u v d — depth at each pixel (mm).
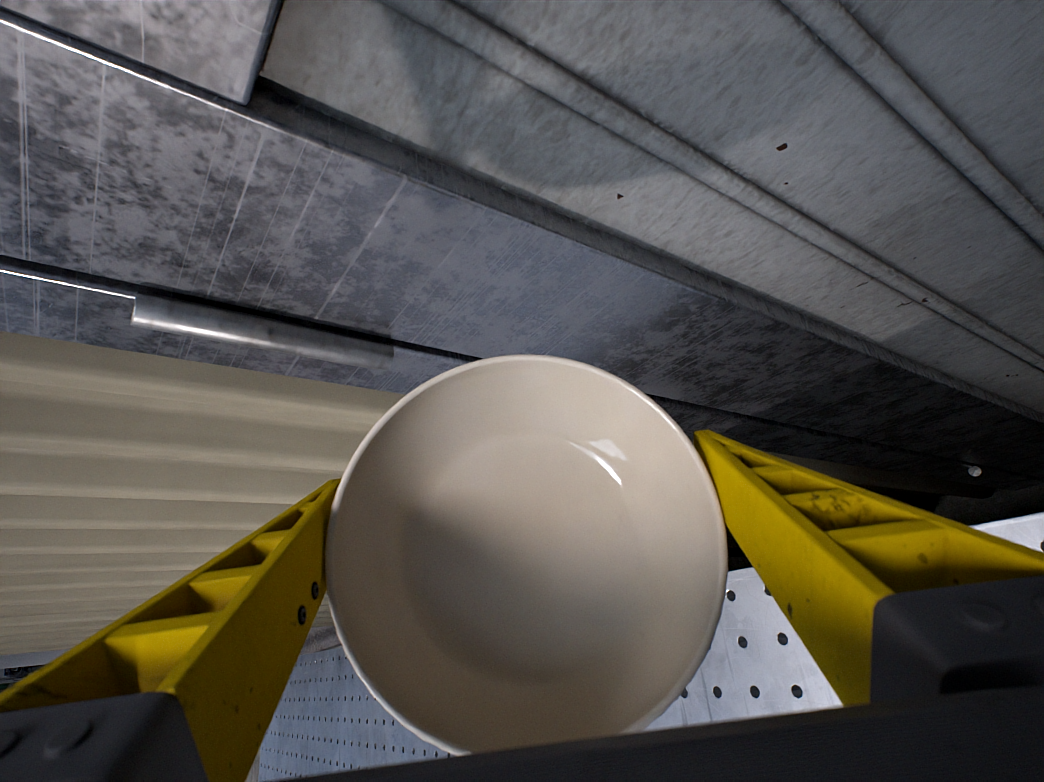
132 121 140
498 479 157
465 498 155
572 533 152
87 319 202
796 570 97
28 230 166
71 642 881
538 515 154
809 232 229
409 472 151
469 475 157
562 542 151
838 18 150
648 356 290
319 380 262
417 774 53
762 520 109
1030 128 199
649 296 240
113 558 516
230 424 321
